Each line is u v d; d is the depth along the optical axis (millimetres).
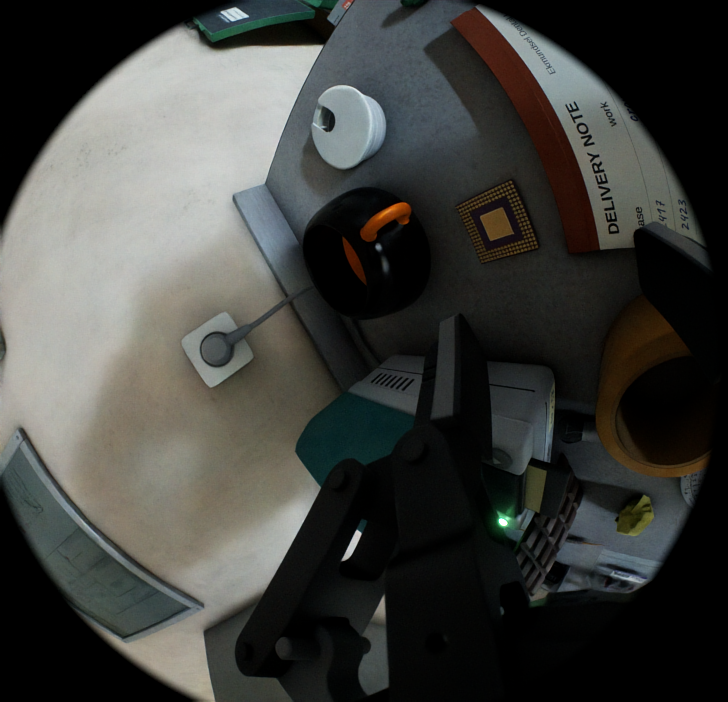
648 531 66
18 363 108
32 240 102
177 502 246
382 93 97
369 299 162
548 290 110
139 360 228
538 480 106
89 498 168
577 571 176
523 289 124
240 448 299
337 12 135
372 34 59
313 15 161
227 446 290
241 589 280
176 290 250
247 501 301
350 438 174
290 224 299
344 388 357
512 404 119
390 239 138
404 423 159
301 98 137
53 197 109
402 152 125
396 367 241
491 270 136
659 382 61
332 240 214
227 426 290
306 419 349
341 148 133
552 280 104
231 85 228
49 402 145
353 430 182
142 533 208
